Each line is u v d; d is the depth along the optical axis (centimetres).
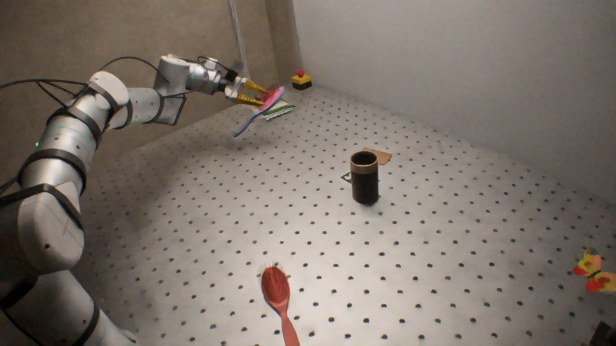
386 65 129.4
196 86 115.6
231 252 88.5
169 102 107.9
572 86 78.2
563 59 77.0
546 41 78.6
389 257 80.5
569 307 61.7
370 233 87.4
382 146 118.4
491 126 104.9
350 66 145.9
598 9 64.3
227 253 88.3
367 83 142.6
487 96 101.2
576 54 73.6
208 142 137.5
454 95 111.2
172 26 174.7
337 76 156.0
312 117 142.4
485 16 89.2
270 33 211.8
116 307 78.0
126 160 136.0
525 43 83.6
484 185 95.5
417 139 119.2
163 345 68.8
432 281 73.4
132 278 85.0
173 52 181.3
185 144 139.1
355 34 134.4
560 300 63.4
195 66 114.1
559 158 90.0
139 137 189.5
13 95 139.7
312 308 72.4
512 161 102.4
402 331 65.2
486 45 93.5
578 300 62.4
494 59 93.5
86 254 94.2
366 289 74.5
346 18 133.9
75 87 157.4
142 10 161.7
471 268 74.3
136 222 103.1
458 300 68.5
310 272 80.2
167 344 69.0
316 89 165.6
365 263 80.1
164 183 118.3
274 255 85.8
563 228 78.2
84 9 144.6
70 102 62.0
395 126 128.1
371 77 139.0
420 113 127.1
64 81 61.9
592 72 72.2
